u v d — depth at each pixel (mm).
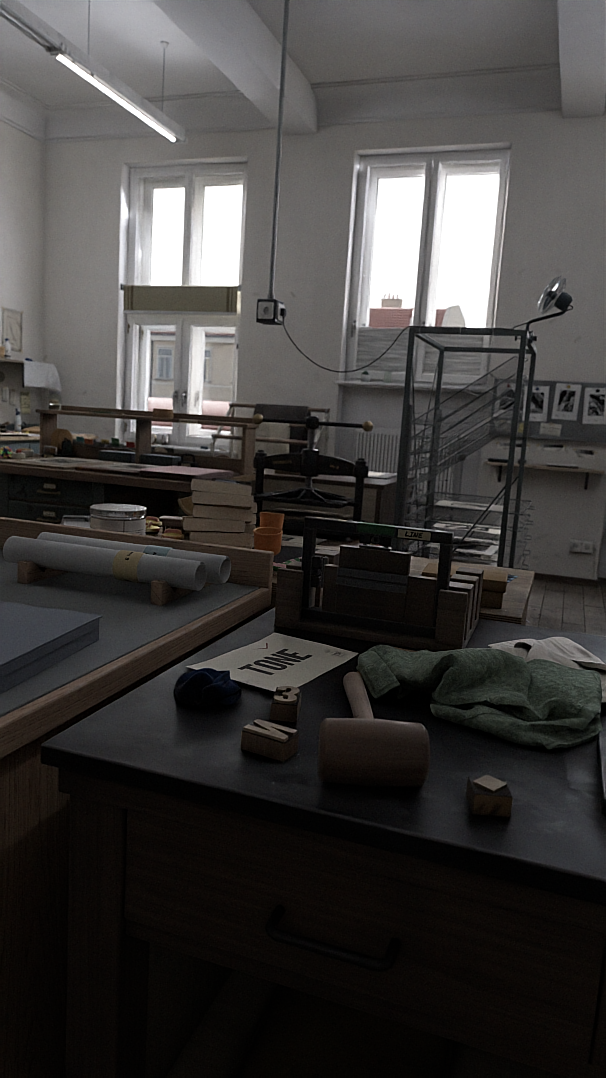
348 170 6426
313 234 6595
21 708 841
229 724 831
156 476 3564
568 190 5885
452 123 6105
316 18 5175
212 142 6795
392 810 671
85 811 773
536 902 620
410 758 687
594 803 707
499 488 6340
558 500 6196
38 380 7250
